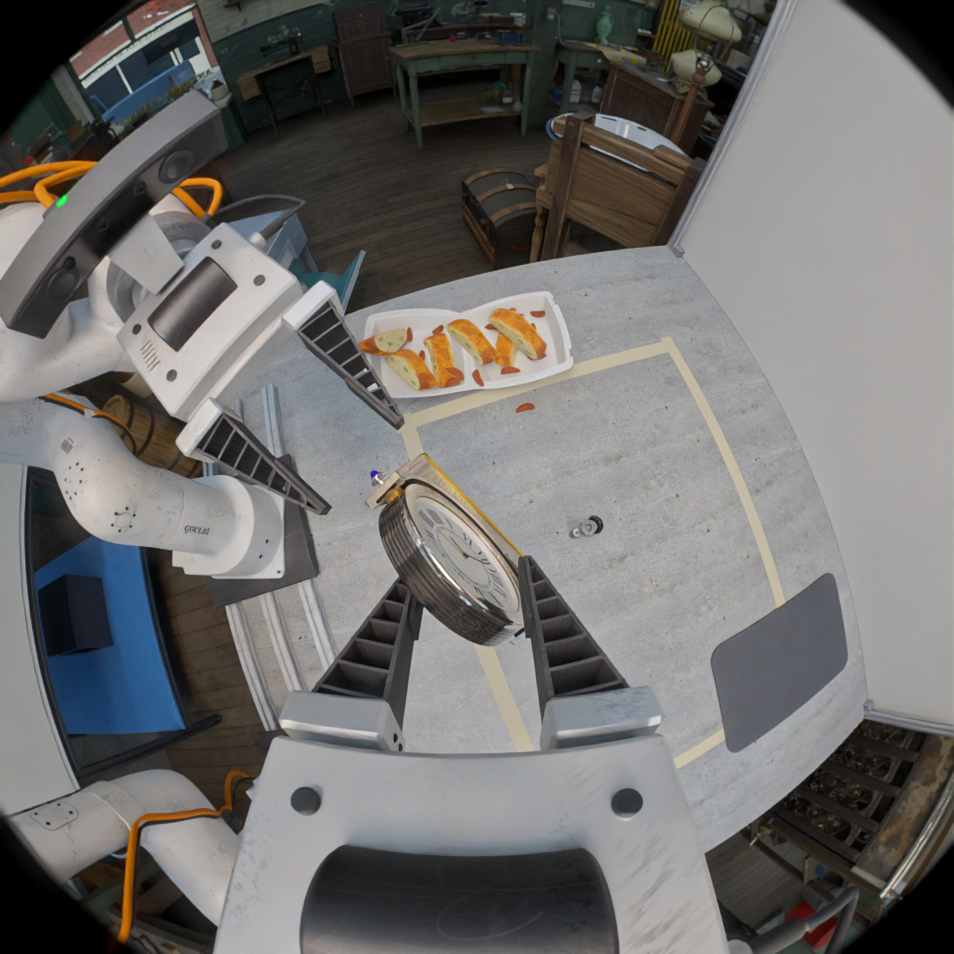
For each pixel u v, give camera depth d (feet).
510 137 6.623
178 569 3.892
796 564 1.526
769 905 2.195
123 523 0.662
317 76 6.627
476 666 1.410
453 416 1.701
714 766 1.249
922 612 0.933
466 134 6.648
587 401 1.736
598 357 1.808
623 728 0.228
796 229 1.167
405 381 1.691
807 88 0.590
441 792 0.172
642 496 1.615
